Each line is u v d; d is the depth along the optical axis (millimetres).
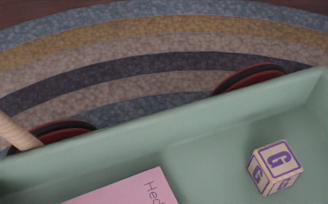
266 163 632
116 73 814
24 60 811
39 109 772
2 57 809
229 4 904
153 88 807
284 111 721
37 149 588
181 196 647
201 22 878
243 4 907
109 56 829
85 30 849
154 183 635
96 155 631
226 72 835
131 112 783
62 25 850
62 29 847
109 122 772
